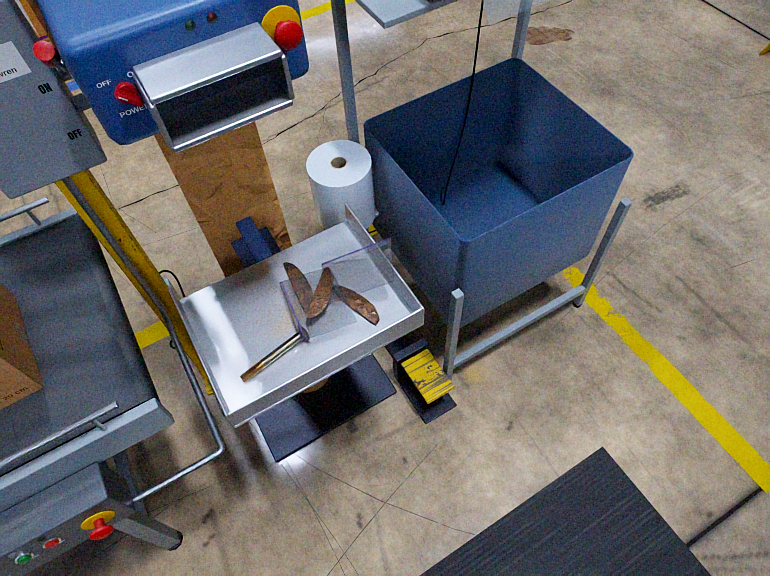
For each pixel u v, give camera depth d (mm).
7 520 1011
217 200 1297
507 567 1542
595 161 1538
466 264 1345
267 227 1453
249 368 1151
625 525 1589
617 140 1430
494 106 1745
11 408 1060
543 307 1843
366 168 1433
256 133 1216
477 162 1920
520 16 1550
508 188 1900
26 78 818
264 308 1228
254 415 1096
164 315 1402
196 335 1198
